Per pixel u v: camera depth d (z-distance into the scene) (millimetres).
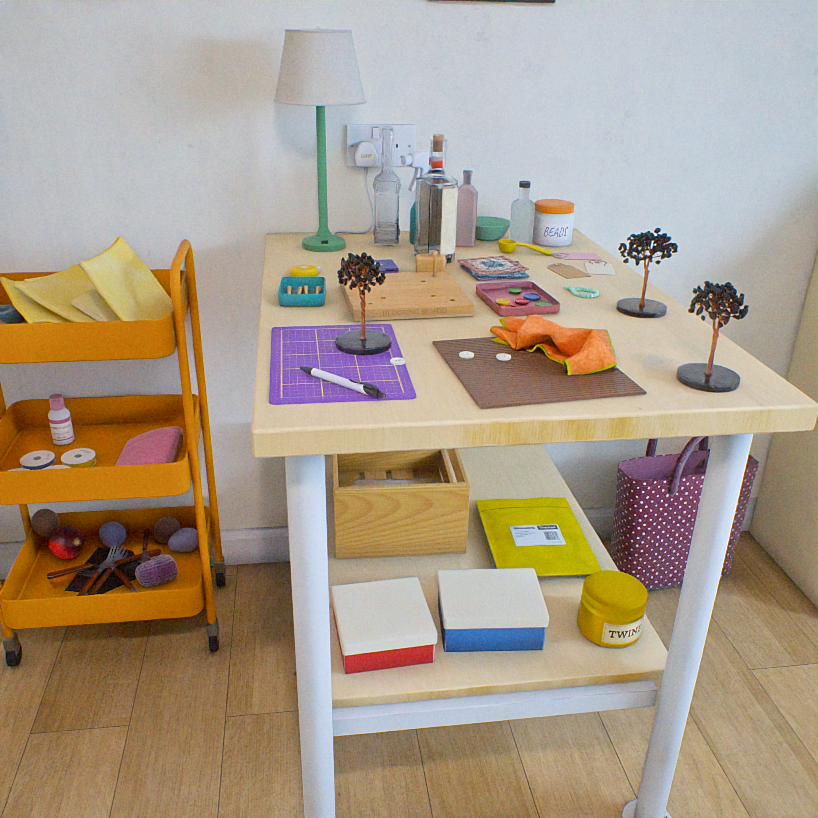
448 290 1339
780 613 1971
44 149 1632
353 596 1400
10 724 1620
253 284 1810
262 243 1773
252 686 1726
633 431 988
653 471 2029
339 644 1373
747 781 1529
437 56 1656
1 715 1640
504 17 1640
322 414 958
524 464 1956
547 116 1737
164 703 1678
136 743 1584
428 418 954
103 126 1628
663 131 1784
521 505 1744
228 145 1676
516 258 1603
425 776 1528
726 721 1661
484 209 1807
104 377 1857
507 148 1755
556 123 1746
